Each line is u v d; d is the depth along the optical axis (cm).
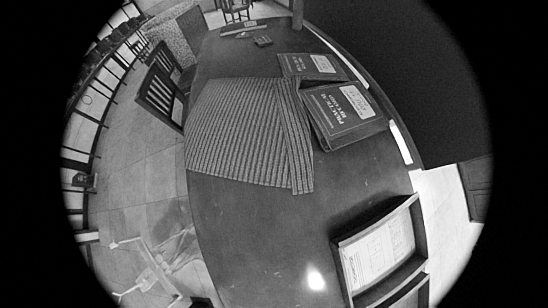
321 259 25.9
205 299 70.0
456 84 14.9
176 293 38.0
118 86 175.2
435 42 15.0
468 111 13.9
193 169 32.8
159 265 44.0
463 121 16.2
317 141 34.9
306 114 35.1
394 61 33.6
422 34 17.2
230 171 32.6
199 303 66.1
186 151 34.2
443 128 23.9
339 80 40.8
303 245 27.3
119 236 81.9
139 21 176.8
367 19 32.6
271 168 32.7
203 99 40.2
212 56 49.9
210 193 31.2
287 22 62.9
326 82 41.9
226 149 34.4
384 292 17.4
